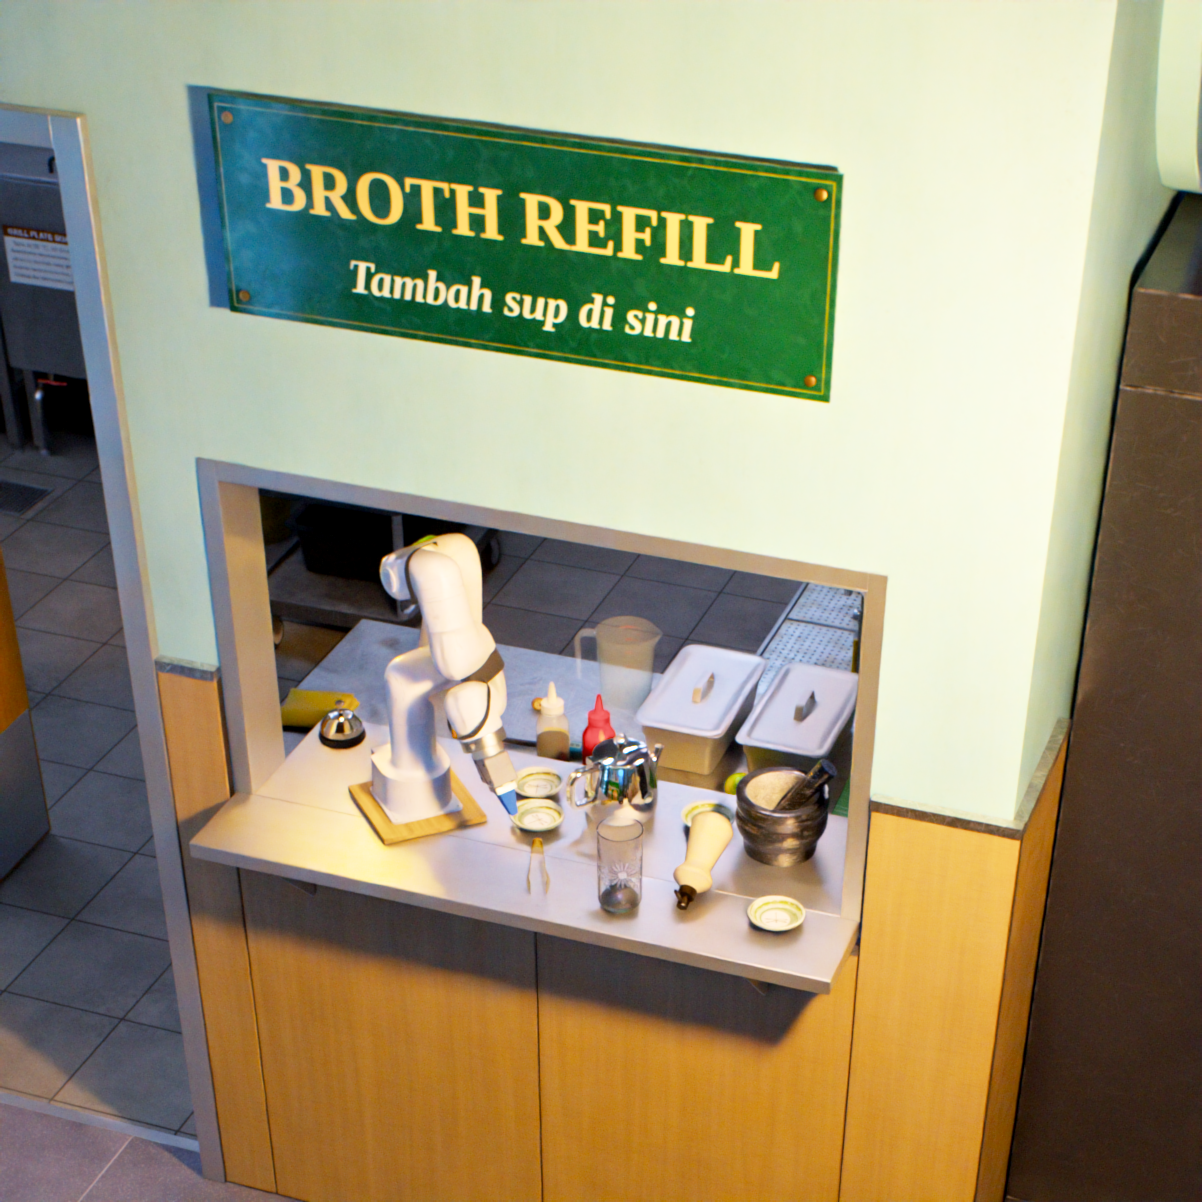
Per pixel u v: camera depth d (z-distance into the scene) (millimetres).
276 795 4195
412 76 3306
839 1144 4203
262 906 4326
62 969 5380
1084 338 3302
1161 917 4151
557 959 4164
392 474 3705
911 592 3526
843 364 3348
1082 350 3309
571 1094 4349
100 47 3437
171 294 3644
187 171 3510
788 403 3411
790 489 3492
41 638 6582
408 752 4058
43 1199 4773
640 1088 4283
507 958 4202
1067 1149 4533
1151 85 3371
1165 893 4119
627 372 3438
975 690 3589
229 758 4161
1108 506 3729
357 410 3657
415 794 4086
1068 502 3509
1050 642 3660
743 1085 4195
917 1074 4048
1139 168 3440
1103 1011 4312
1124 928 4190
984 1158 4182
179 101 3447
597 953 4125
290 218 3471
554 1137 4430
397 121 3326
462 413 3599
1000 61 3032
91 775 6028
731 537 3572
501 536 7112
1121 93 3135
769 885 3997
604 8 3160
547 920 3910
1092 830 4092
